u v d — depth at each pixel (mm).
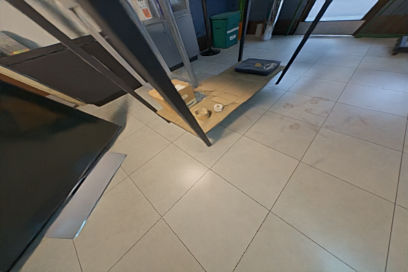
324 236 374
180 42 630
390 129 572
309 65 1050
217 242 397
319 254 352
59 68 719
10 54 604
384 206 400
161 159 632
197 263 373
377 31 1210
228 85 704
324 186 459
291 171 509
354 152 525
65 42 280
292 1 1347
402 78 787
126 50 107
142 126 822
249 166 547
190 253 389
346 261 337
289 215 418
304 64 1072
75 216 500
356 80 836
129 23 95
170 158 629
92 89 904
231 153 601
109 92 1001
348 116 651
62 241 456
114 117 934
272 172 517
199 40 1541
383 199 412
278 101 803
